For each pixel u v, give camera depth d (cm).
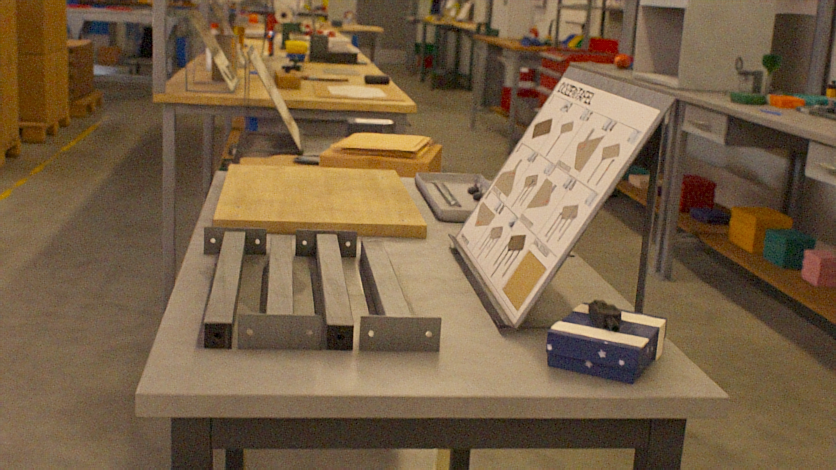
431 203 187.5
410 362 109.4
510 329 122.2
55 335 367.6
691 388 106.7
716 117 435.6
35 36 759.9
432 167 240.4
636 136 118.0
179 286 131.2
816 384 364.5
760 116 389.1
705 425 323.0
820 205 485.8
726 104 428.0
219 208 167.5
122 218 548.9
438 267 147.7
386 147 235.4
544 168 140.9
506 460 290.5
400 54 1777.8
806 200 499.0
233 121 785.8
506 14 1059.1
